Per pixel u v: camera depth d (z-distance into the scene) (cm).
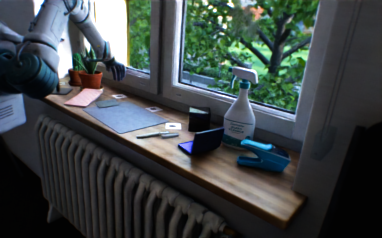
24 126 201.7
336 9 59.5
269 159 82.1
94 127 109.1
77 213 141.1
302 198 71.9
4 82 70.5
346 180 54.0
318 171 70.1
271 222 65.8
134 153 120.1
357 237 55.0
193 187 101.0
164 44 127.1
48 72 73.3
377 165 50.8
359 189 52.4
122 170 108.1
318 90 65.6
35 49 72.0
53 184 153.1
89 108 122.5
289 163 89.2
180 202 91.0
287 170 84.9
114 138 101.5
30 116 189.5
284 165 81.7
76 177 129.0
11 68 69.3
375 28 55.9
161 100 137.0
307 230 75.7
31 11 152.4
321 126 67.1
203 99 116.9
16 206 184.0
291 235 79.3
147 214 98.2
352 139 53.7
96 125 107.7
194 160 86.4
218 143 92.9
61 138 136.0
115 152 129.9
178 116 122.3
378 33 55.8
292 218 66.1
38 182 208.2
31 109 185.4
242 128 92.3
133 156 121.1
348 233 55.9
